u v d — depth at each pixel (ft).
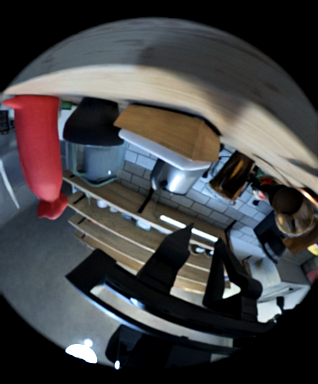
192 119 0.255
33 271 3.249
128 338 0.193
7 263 2.703
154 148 0.355
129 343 0.170
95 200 3.263
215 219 2.472
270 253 1.295
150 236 2.891
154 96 0.202
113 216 3.029
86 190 2.211
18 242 3.777
